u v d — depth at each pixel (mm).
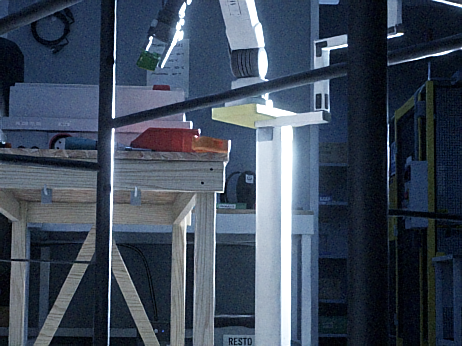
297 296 5358
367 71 776
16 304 3506
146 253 5360
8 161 1908
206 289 2472
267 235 3195
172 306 3553
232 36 3147
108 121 2017
